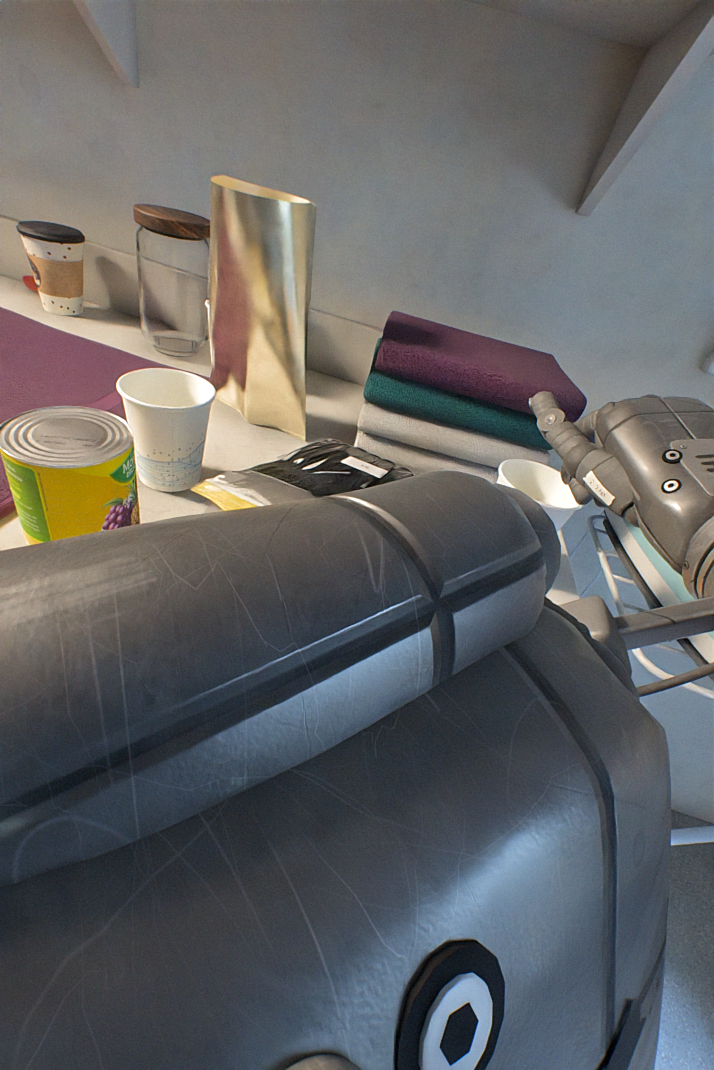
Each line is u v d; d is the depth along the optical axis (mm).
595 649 50
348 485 373
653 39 462
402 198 612
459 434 518
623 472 240
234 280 450
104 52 553
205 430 416
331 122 583
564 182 568
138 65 592
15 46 609
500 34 509
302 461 390
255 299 455
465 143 567
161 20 563
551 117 537
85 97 624
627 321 637
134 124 630
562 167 560
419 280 663
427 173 592
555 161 559
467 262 638
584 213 567
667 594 506
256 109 592
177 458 407
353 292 691
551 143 550
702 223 562
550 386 478
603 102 521
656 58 444
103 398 529
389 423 516
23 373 532
